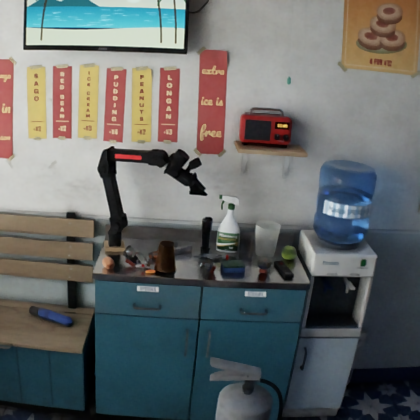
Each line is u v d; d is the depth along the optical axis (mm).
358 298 2370
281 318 2214
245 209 2536
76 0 2236
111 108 2443
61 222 2557
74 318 2614
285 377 2301
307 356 2383
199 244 2544
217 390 2342
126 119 2454
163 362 2314
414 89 2310
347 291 2331
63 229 2566
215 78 2372
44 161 2537
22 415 2482
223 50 2335
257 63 2340
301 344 2366
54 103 2454
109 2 2230
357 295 2388
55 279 2649
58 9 2251
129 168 2518
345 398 2647
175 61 2365
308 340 2358
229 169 2487
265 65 2340
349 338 2345
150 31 2254
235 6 2276
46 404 2480
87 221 2546
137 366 2329
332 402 2456
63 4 2244
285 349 2257
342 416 2500
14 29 2368
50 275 2642
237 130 2433
